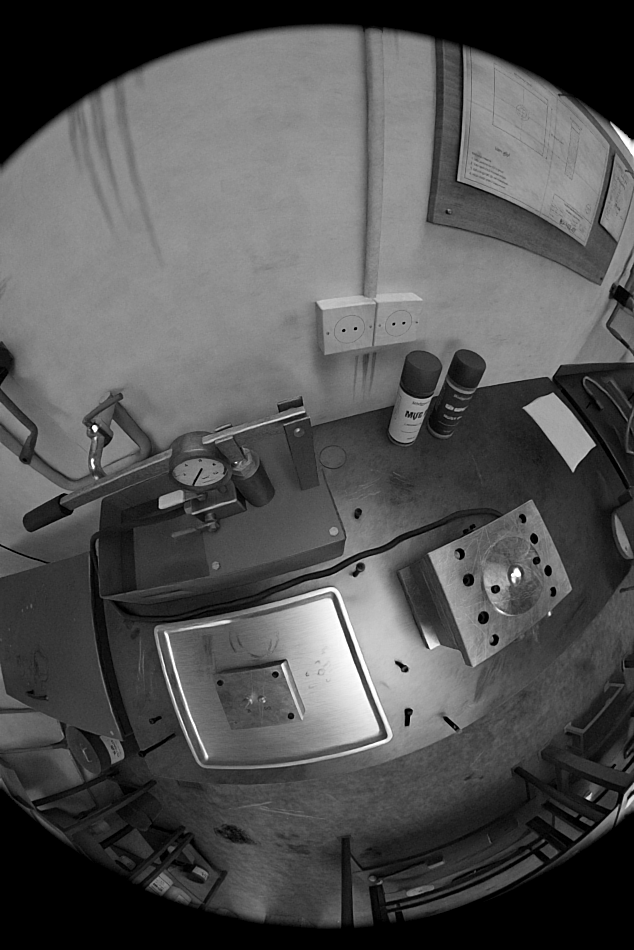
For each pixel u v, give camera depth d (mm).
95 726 206
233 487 310
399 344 439
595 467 496
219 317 295
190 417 429
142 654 336
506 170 115
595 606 324
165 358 311
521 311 407
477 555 263
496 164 110
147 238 158
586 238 181
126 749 531
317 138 108
